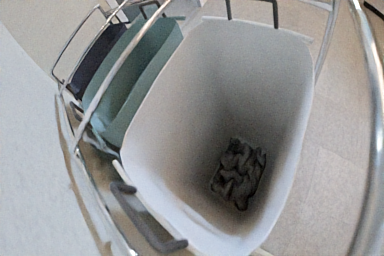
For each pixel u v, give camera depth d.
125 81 0.521
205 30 0.315
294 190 0.643
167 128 0.340
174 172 0.410
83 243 0.121
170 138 0.361
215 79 0.442
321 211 0.531
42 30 0.494
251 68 0.349
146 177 0.270
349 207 0.448
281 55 0.259
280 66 0.280
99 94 0.202
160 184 0.305
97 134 0.280
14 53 0.261
